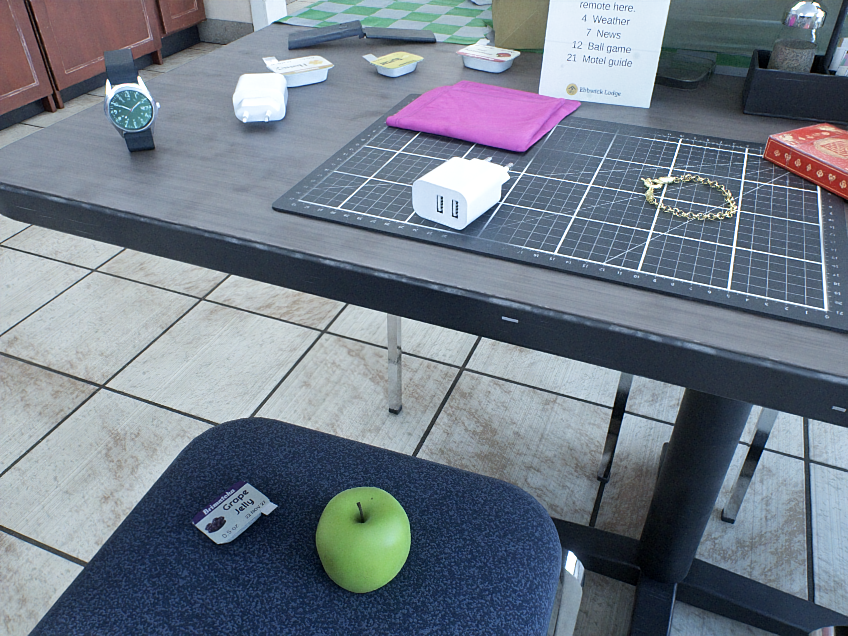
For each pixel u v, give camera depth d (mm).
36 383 1443
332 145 561
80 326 1596
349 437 1320
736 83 676
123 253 1849
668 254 424
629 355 379
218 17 3290
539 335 395
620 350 379
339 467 656
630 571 1028
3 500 1206
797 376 347
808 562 1107
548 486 1226
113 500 1205
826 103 585
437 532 598
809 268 411
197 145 562
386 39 777
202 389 1427
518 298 392
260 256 445
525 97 641
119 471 1256
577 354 392
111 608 543
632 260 419
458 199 436
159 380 1449
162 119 606
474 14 883
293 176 516
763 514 1178
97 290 1711
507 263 421
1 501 1204
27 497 1211
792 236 440
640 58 609
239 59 741
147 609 542
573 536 1069
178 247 471
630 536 1145
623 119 603
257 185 505
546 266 414
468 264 420
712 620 1028
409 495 630
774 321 374
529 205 474
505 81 683
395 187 496
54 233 1932
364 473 650
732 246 431
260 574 566
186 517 611
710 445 826
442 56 747
